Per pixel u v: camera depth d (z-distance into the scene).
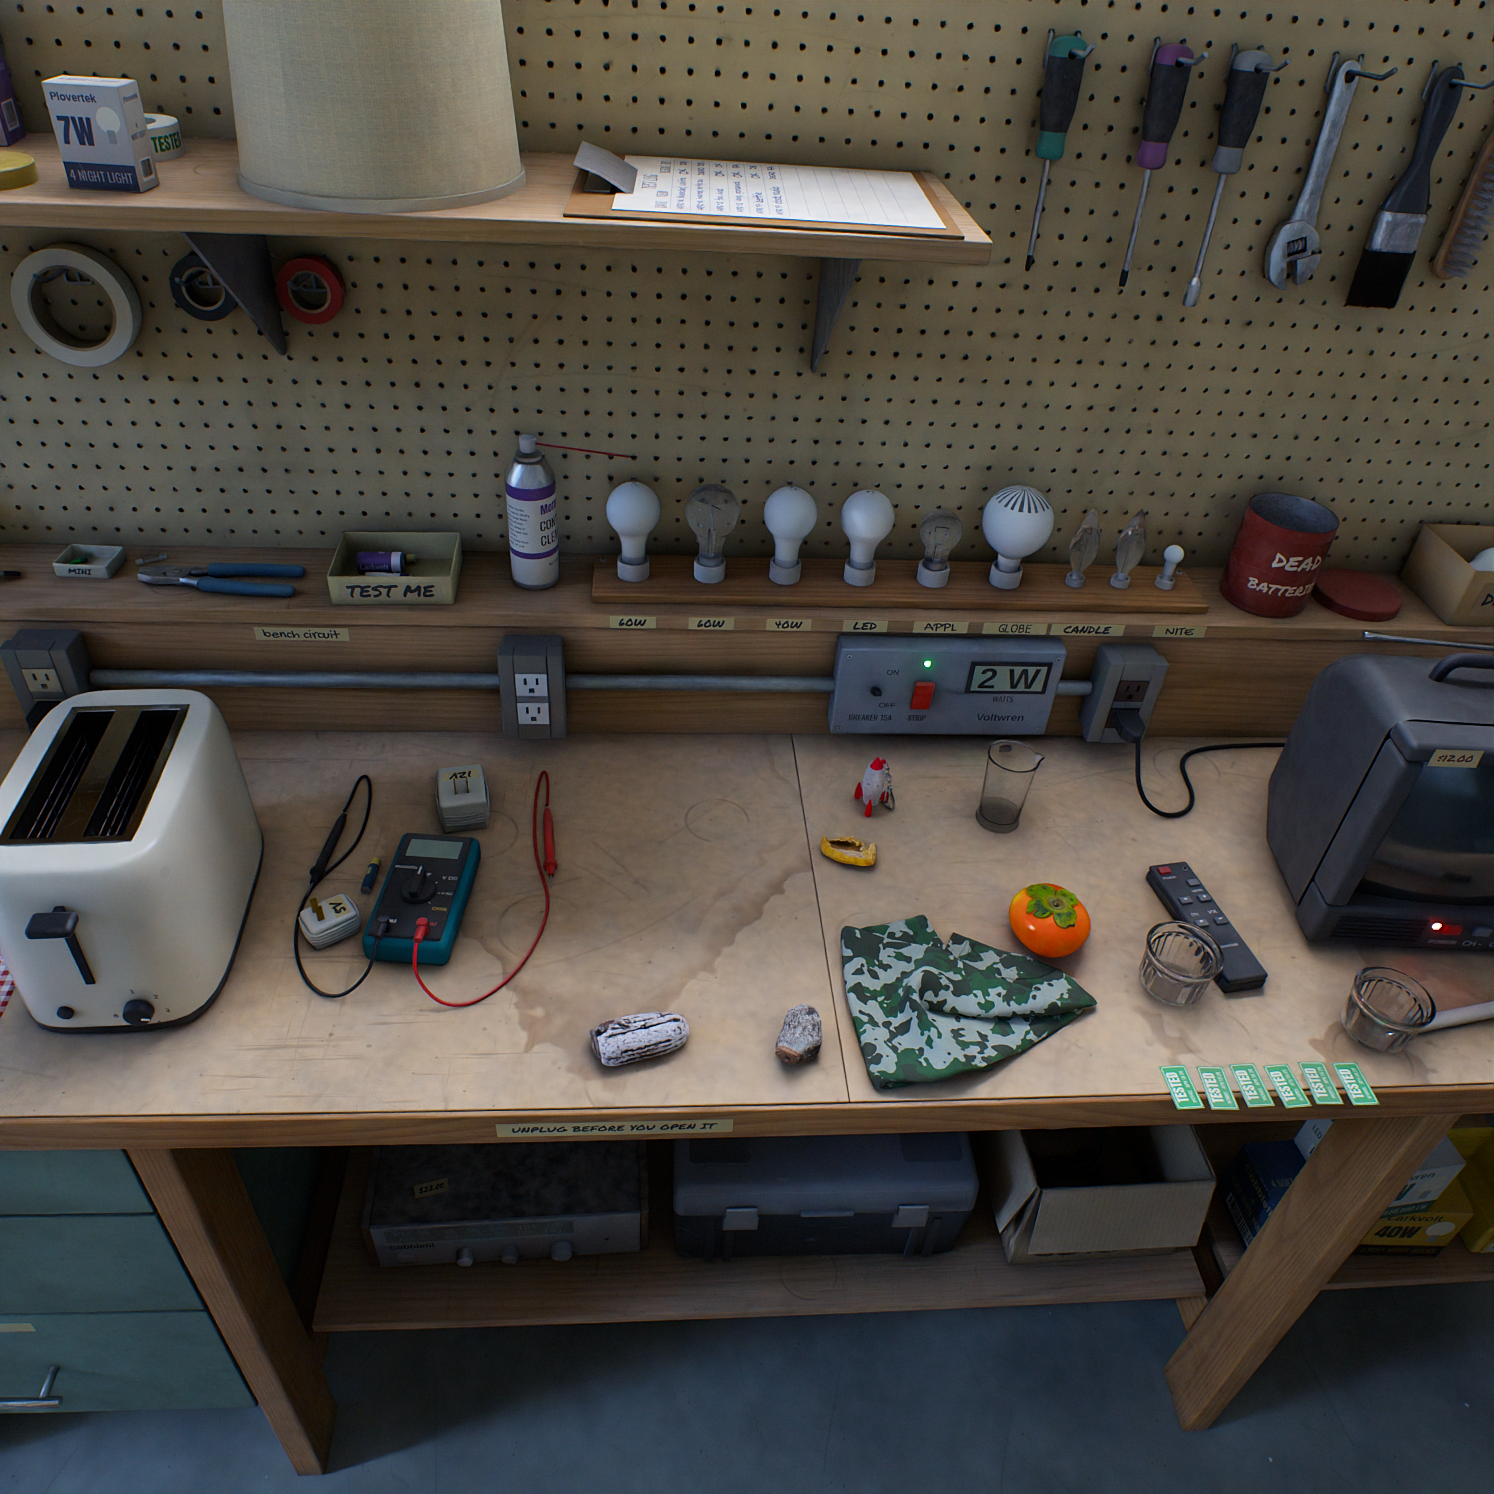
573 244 0.887
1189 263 1.168
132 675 1.227
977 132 1.077
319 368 1.177
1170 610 1.307
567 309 1.157
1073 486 1.322
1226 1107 0.988
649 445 1.256
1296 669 1.355
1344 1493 1.560
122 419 1.196
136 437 1.209
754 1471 1.543
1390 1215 1.513
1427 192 1.114
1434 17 1.037
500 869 1.161
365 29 0.799
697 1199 1.436
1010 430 1.273
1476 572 1.284
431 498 1.278
